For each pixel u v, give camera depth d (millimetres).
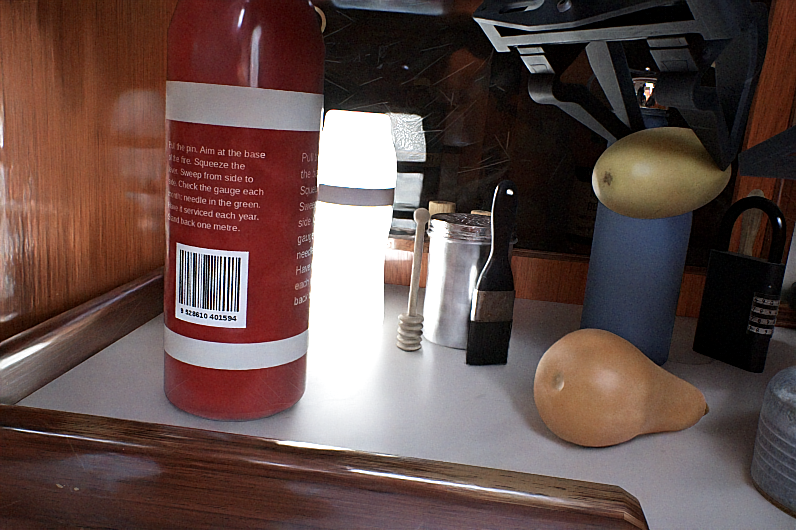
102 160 507
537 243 855
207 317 372
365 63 1045
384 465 300
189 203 363
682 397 408
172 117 363
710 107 296
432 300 555
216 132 351
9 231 413
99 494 315
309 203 386
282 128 358
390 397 448
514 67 1022
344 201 534
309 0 370
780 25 638
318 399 436
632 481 368
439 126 1042
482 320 504
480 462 374
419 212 519
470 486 294
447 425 415
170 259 381
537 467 374
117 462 311
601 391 367
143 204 578
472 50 1026
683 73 290
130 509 315
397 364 507
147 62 560
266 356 384
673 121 992
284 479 302
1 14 388
